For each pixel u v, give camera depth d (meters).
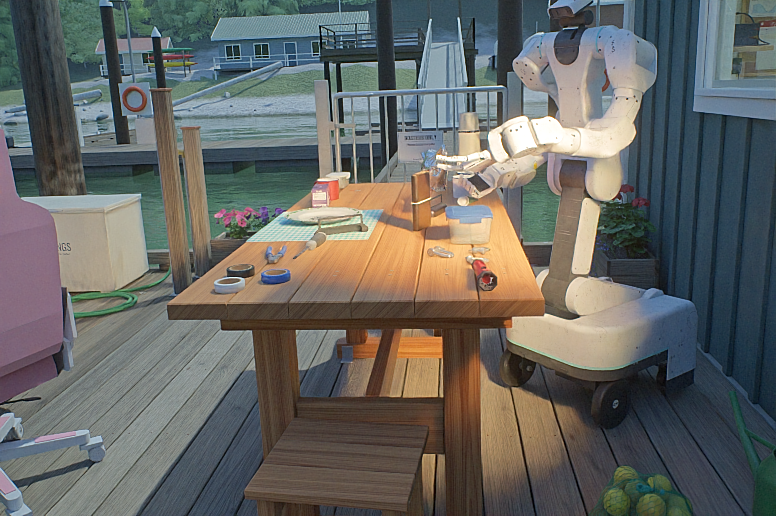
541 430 2.414
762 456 2.194
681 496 1.768
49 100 4.888
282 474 1.372
